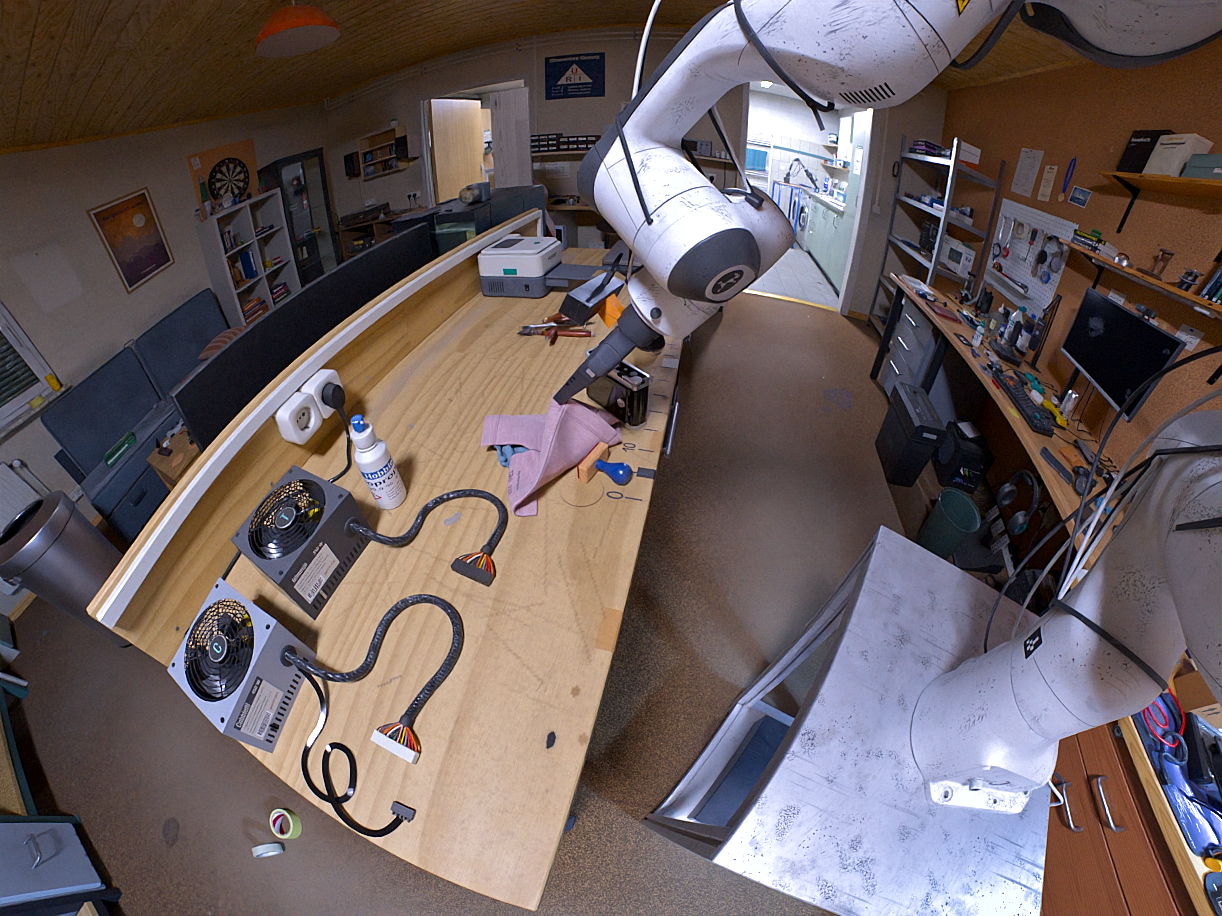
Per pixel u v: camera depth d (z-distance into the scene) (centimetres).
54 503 60.3
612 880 68.7
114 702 67.9
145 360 155.4
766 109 433.4
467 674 38.2
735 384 228.9
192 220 171.3
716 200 27.9
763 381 232.1
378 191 324.4
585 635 42.1
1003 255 139.3
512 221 118.6
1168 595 8.6
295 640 34.0
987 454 148.5
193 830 49.6
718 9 14.8
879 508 162.0
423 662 38.7
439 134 295.5
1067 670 13.0
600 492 56.7
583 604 44.8
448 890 61.8
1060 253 92.8
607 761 97.0
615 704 110.2
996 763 16.9
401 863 65.5
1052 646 15.2
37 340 80.7
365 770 28.5
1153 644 8.7
